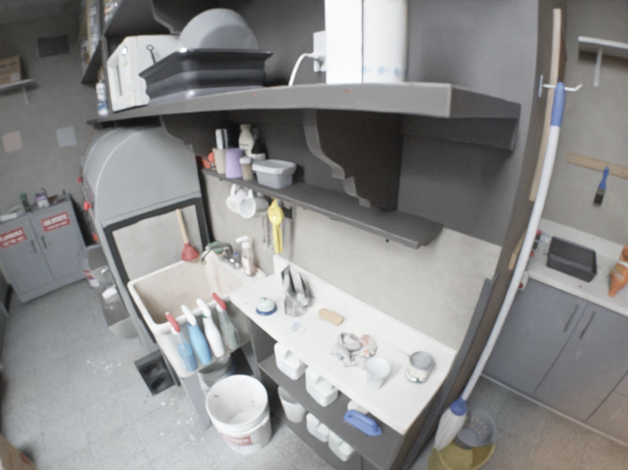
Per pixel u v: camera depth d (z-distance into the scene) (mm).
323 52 750
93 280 2601
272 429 1472
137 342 2032
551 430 1251
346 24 306
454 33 501
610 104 1082
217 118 1170
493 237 600
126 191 1259
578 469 986
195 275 1597
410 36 570
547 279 1187
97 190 1158
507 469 1119
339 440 1190
